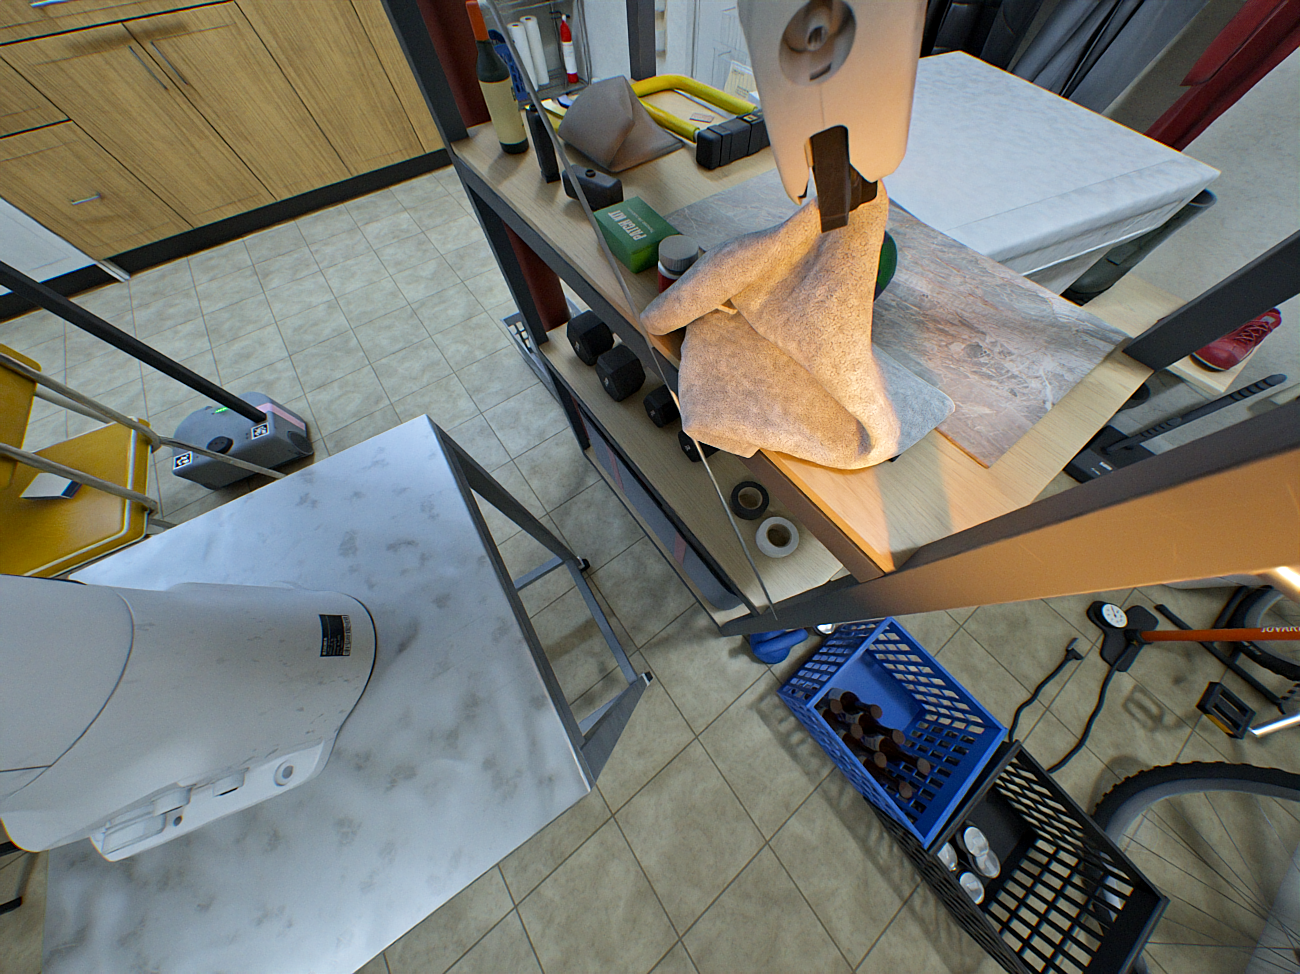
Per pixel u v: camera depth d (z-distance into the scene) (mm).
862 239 210
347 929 230
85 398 745
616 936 812
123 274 1804
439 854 246
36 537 727
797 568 609
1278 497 90
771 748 964
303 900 236
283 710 238
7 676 138
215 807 250
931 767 850
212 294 1767
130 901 236
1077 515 130
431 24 452
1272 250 244
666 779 935
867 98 108
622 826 895
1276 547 95
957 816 693
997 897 812
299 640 252
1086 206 524
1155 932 811
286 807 257
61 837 198
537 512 1259
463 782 263
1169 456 118
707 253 277
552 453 1362
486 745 273
